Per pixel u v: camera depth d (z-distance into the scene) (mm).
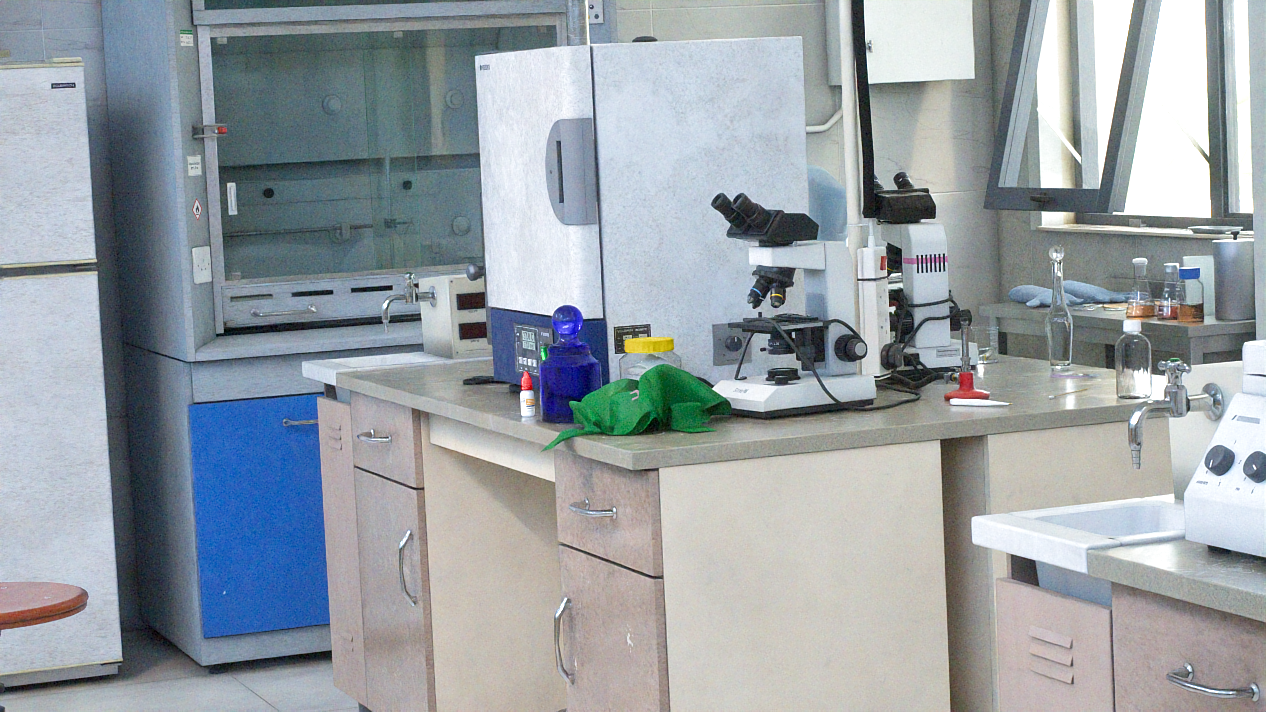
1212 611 3059
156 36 6928
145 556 7575
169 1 6813
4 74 6773
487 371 5846
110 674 7105
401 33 7151
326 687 6812
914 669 4590
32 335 6840
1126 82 7652
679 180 4982
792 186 5067
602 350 4948
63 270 6921
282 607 7052
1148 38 7659
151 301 7236
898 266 5476
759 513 4465
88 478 6915
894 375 5193
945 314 5318
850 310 4854
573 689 4799
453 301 6123
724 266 5026
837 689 4539
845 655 4541
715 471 4431
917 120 8534
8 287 6810
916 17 8287
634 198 4952
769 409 4710
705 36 8251
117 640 6969
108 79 7539
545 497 5691
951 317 5328
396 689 5833
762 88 5031
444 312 6142
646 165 4956
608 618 4610
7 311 6813
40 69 6805
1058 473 4669
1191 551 3201
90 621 6941
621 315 4957
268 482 7017
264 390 7003
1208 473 3188
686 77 4974
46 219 6834
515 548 5673
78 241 6867
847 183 5082
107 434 6928
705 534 4432
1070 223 8439
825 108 8414
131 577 7711
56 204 6841
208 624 6983
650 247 4970
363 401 5897
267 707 6612
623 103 4932
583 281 4927
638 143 4948
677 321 4999
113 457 7670
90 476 6917
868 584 4548
